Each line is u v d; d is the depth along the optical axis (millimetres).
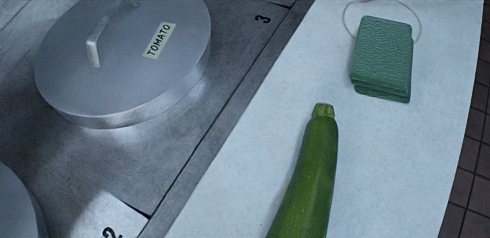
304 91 449
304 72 465
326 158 359
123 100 437
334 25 508
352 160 394
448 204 1256
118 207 398
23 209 366
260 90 455
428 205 358
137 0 532
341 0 536
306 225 308
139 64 460
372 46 450
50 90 457
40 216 384
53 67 476
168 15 507
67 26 520
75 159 436
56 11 605
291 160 400
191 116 459
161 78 451
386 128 412
